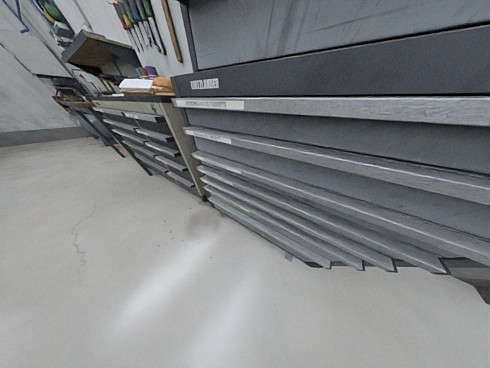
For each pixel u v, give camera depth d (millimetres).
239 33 187
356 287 575
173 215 915
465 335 460
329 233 293
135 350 417
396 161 144
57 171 1433
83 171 1446
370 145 147
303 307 514
